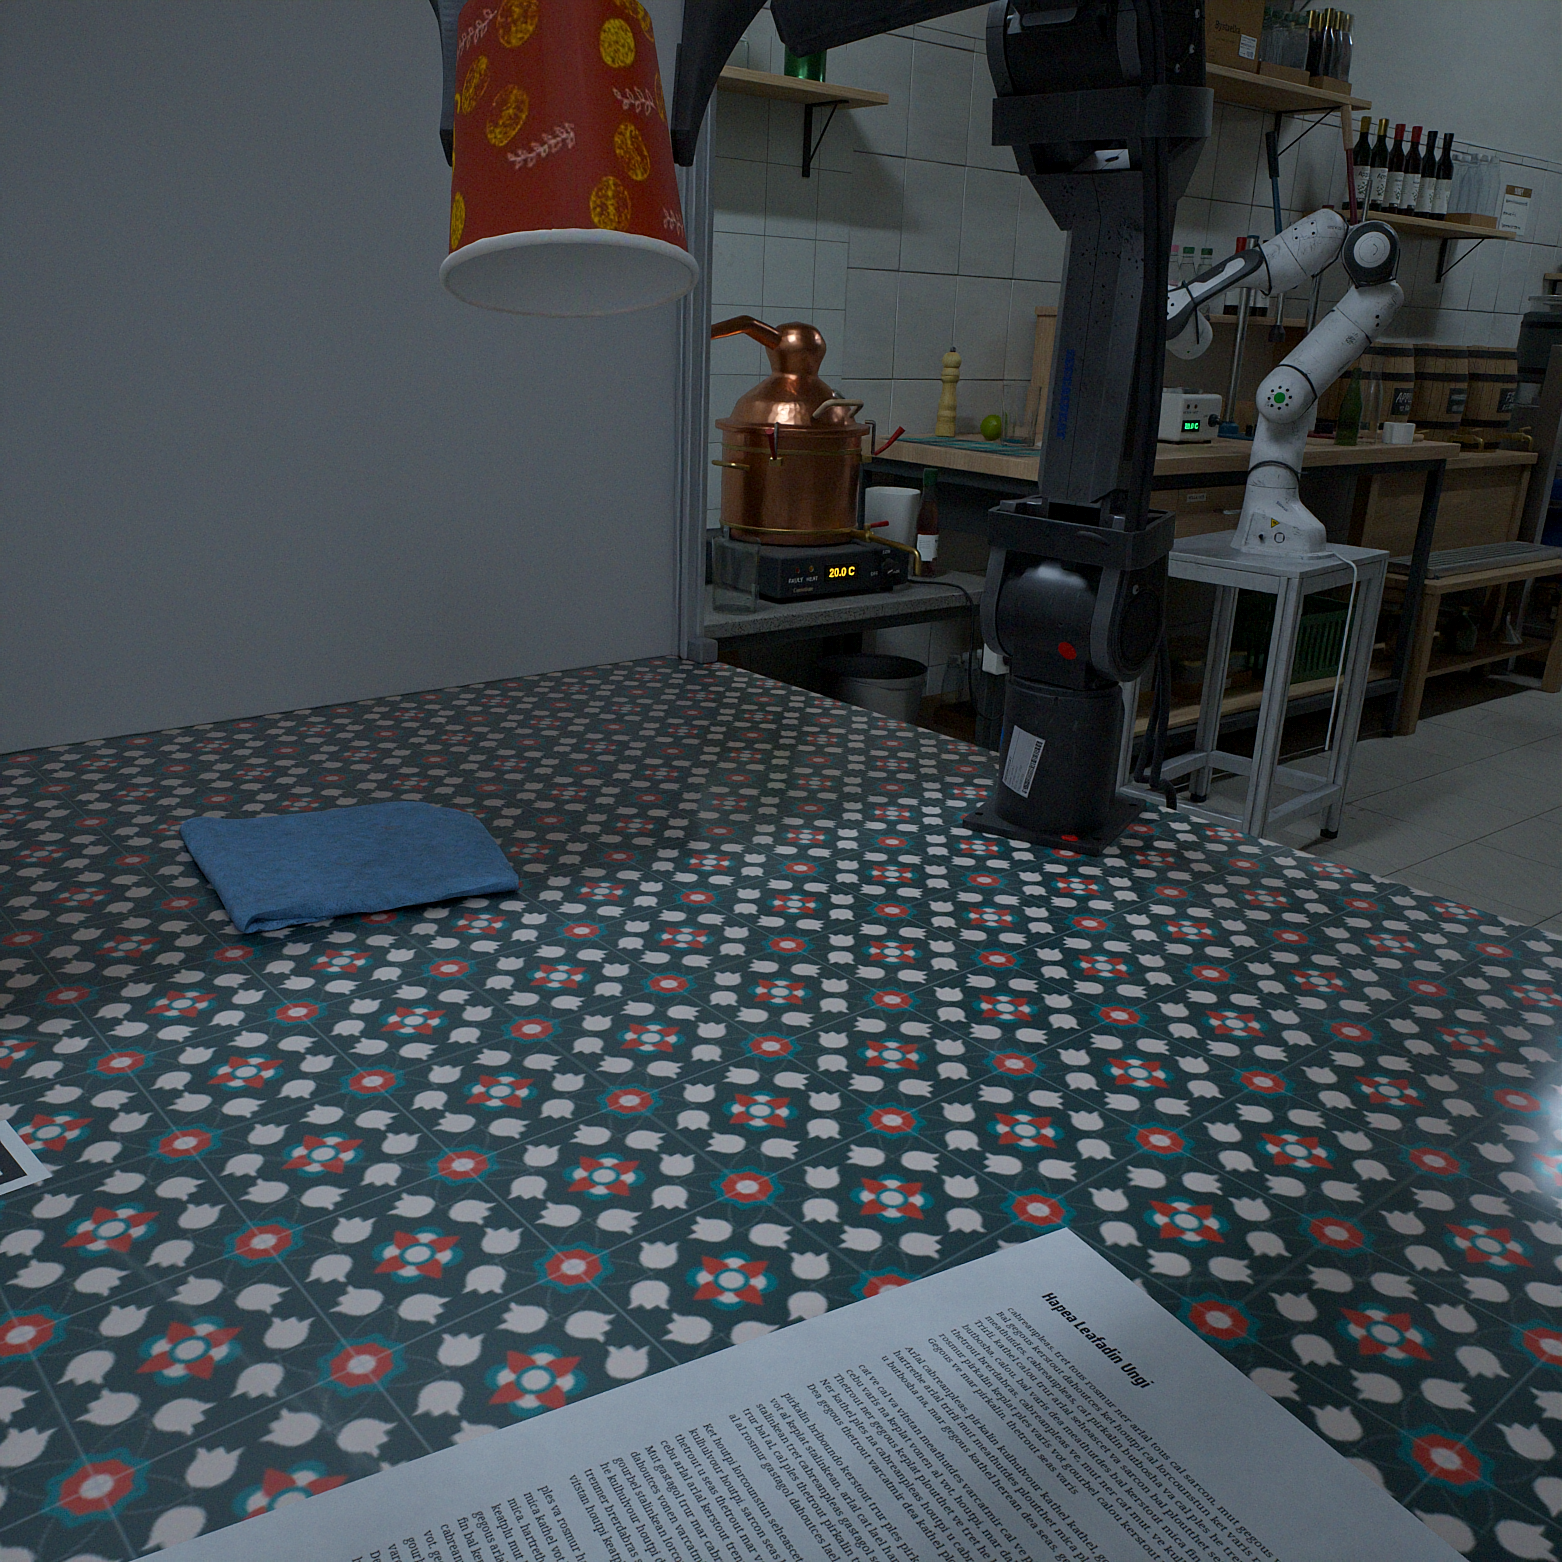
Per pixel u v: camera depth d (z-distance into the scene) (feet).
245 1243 1.413
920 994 1.993
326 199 2.962
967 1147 1.629
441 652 3.421
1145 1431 1.219
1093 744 2.546
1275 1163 1.623
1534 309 16.647
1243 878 2.466
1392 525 14.734
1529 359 16.657
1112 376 2.363
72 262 2.688
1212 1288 1.407
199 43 2.729
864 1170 1.577
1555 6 16.310
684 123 1.110
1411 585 13.764
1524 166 16.848
